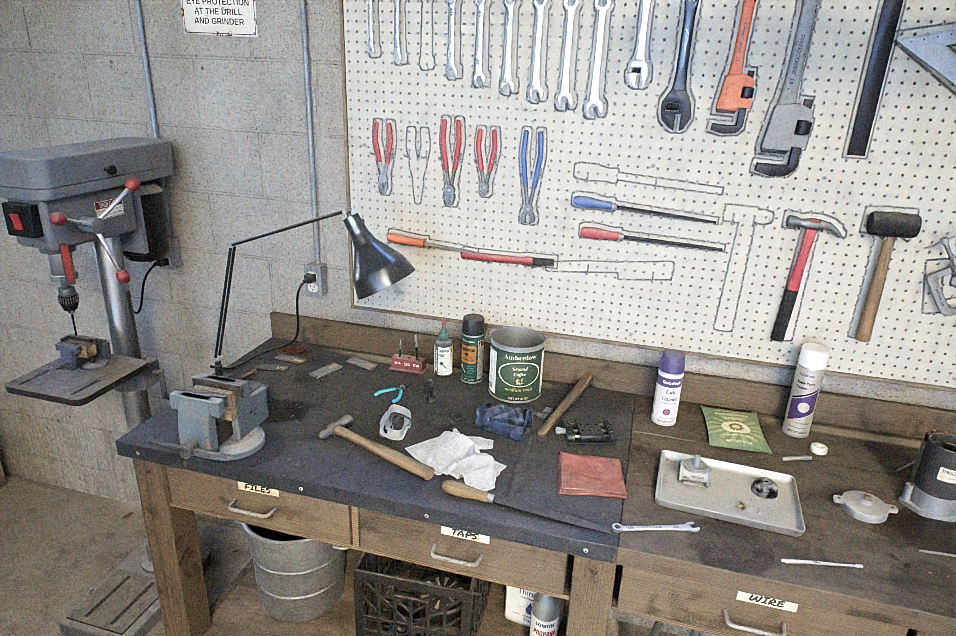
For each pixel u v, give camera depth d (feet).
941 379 5.480
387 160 6.090
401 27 5.691
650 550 4.211
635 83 5.236
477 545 4.676
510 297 6.295
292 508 5.053
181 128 6.737
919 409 5.554
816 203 5.275
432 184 6.114
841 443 5.520
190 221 7.110
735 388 5.932
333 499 4.751
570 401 5.823
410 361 6.450
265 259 7.020
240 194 6.825
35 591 7.501
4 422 9.150
